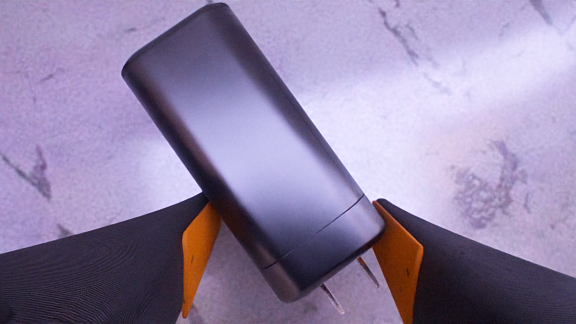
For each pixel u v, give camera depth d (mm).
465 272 63
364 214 89
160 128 92
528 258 132
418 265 76
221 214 91
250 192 87
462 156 134
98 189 129
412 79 135
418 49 136
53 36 132
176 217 80
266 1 135
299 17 135
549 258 133
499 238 133
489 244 132
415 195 133
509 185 134
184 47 89
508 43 137
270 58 134
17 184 129
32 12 132
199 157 88
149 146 131
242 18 134
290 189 88
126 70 90
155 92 89
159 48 89
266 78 90
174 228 75
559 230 133
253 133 88
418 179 133
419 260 75
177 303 73
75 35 132
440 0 137
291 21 135
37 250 57
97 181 130
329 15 135
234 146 88
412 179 133
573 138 136
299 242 87
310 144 89
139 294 53
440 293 66
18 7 132
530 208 134
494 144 135
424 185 133
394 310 130
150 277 58
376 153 133
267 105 89
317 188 88
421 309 73
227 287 129
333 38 135
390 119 134
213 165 88
